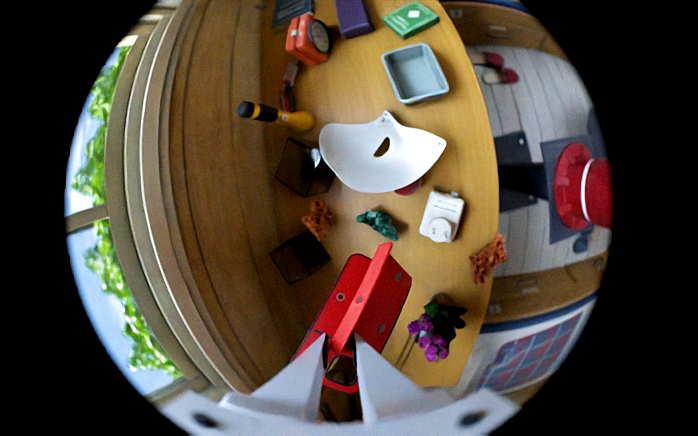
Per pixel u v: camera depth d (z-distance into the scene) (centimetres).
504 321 56.2
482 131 24.7
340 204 38.6
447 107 26.5
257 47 40.0
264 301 40.8
